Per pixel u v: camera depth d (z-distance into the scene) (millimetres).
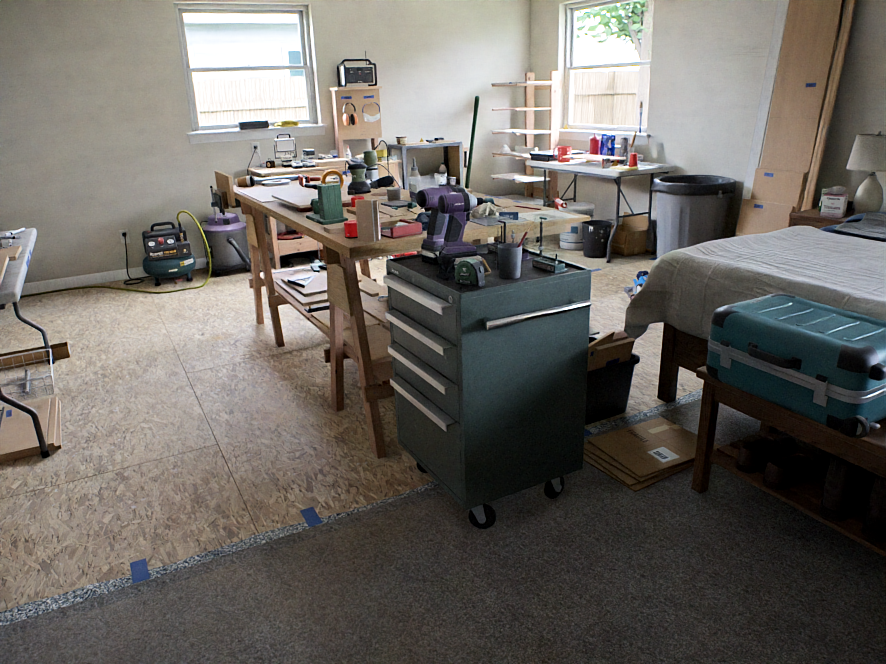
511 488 2100
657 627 1721
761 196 4400
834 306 2154
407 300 2114
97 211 5176
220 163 5514
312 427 2852
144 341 3962
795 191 4183
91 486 2459
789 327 1831
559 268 1999
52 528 2216
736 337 1944
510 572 1946
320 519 2223
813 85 4031
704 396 2178
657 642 1674
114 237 5289
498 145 6735
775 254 2685
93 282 5297
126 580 1960
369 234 2287
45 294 5060
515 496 2314
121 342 3959
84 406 3125
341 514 2247
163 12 4992
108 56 4905
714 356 2031
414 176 3149
